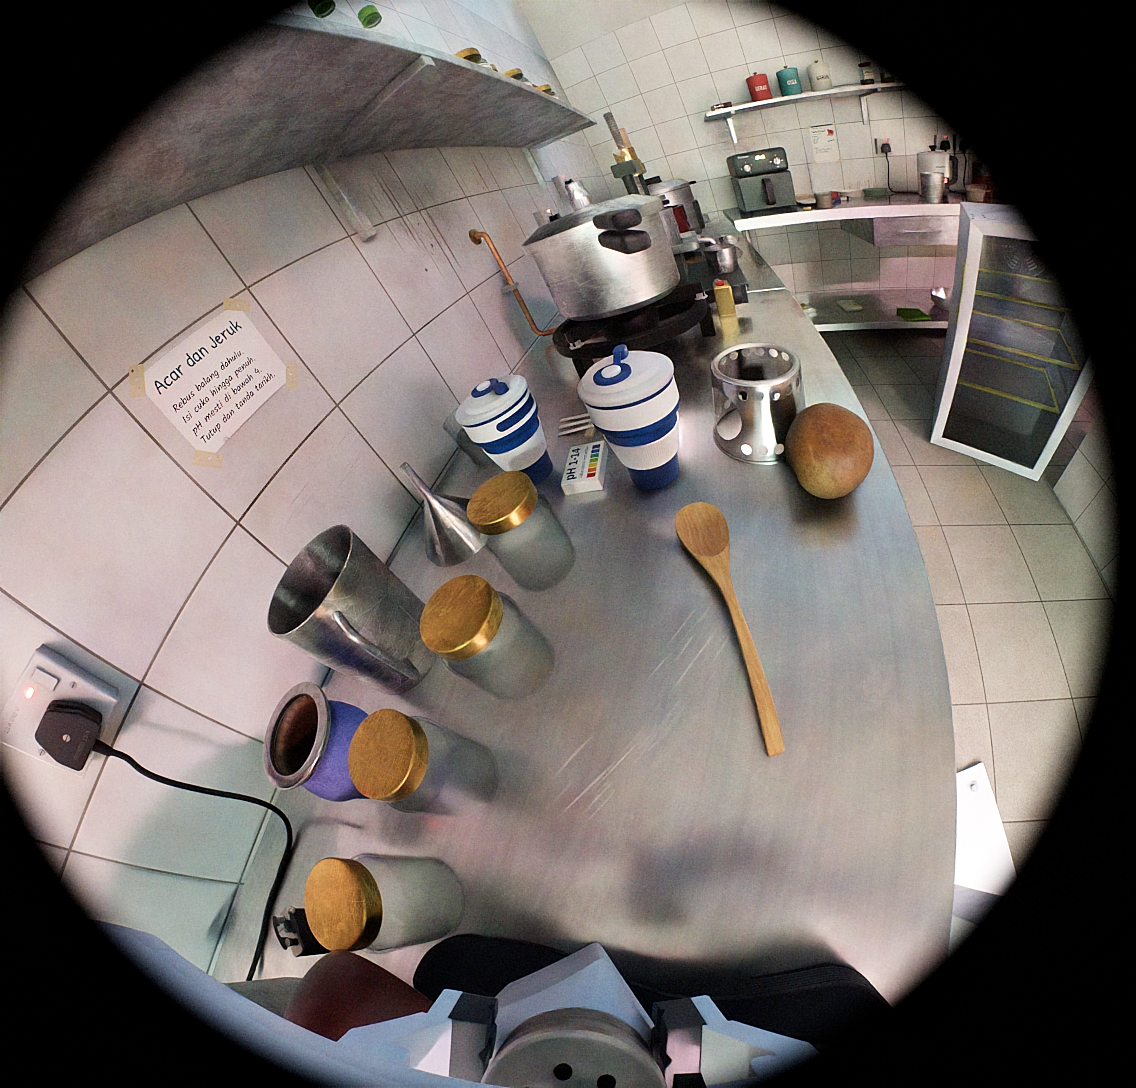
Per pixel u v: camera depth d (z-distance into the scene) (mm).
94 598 190
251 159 219
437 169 533
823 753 169
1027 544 570
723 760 199
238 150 190
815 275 1571
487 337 703
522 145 779
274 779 212
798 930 108
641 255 415
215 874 229
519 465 434
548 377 672
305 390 390
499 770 259
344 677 399
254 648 336
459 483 555
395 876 221
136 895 149
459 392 638
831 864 124
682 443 402
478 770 265
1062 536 493
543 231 424
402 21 347
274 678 353
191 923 182
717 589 279
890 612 194
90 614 185
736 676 230
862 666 186
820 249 1432
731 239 850
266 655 348
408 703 337
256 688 331
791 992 76
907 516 223
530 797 236
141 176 125
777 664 220
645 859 177
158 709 231
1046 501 569
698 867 161
